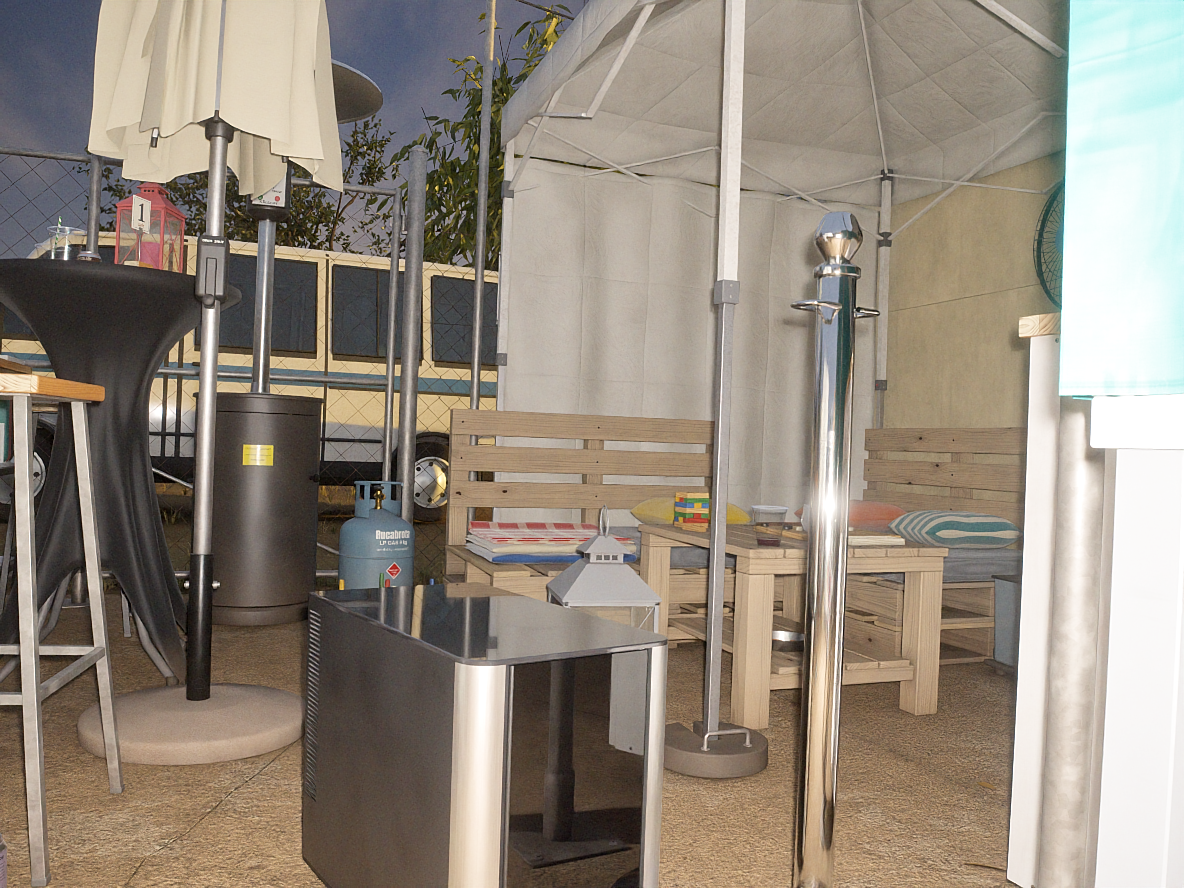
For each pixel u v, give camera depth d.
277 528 3.344
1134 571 0.529
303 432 3.417
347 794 1.303
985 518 3.333
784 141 4.283
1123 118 0.519
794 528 2.748
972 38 3.466
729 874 1.493
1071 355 0.537
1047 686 1.289
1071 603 0.885
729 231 2.033
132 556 2.485
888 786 1.918
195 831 1.570
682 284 4.182
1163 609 0.511
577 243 3.993
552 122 3.997
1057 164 3.639
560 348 3.992
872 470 4.317
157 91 1.882
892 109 4.134
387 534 3.758
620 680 1.138
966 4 3.341
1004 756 2.129
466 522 3.708
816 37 3.755
